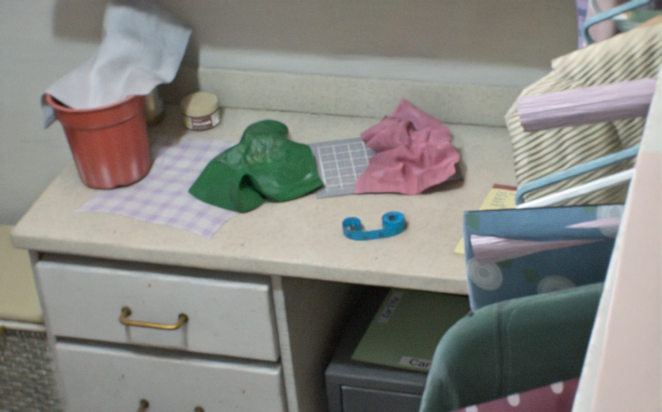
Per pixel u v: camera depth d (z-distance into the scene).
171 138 2.663
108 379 2.572
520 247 1.148
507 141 2.555
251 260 2.333
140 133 2.510
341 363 2.560
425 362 2.536
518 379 1.151
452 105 2.602
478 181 2.457
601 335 0.700
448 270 2.255
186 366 2.502
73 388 2.609
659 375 0.540
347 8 2.576
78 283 2.472
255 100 2.714
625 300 0.578
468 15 2.517
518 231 1.146
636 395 0.532
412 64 2.598
